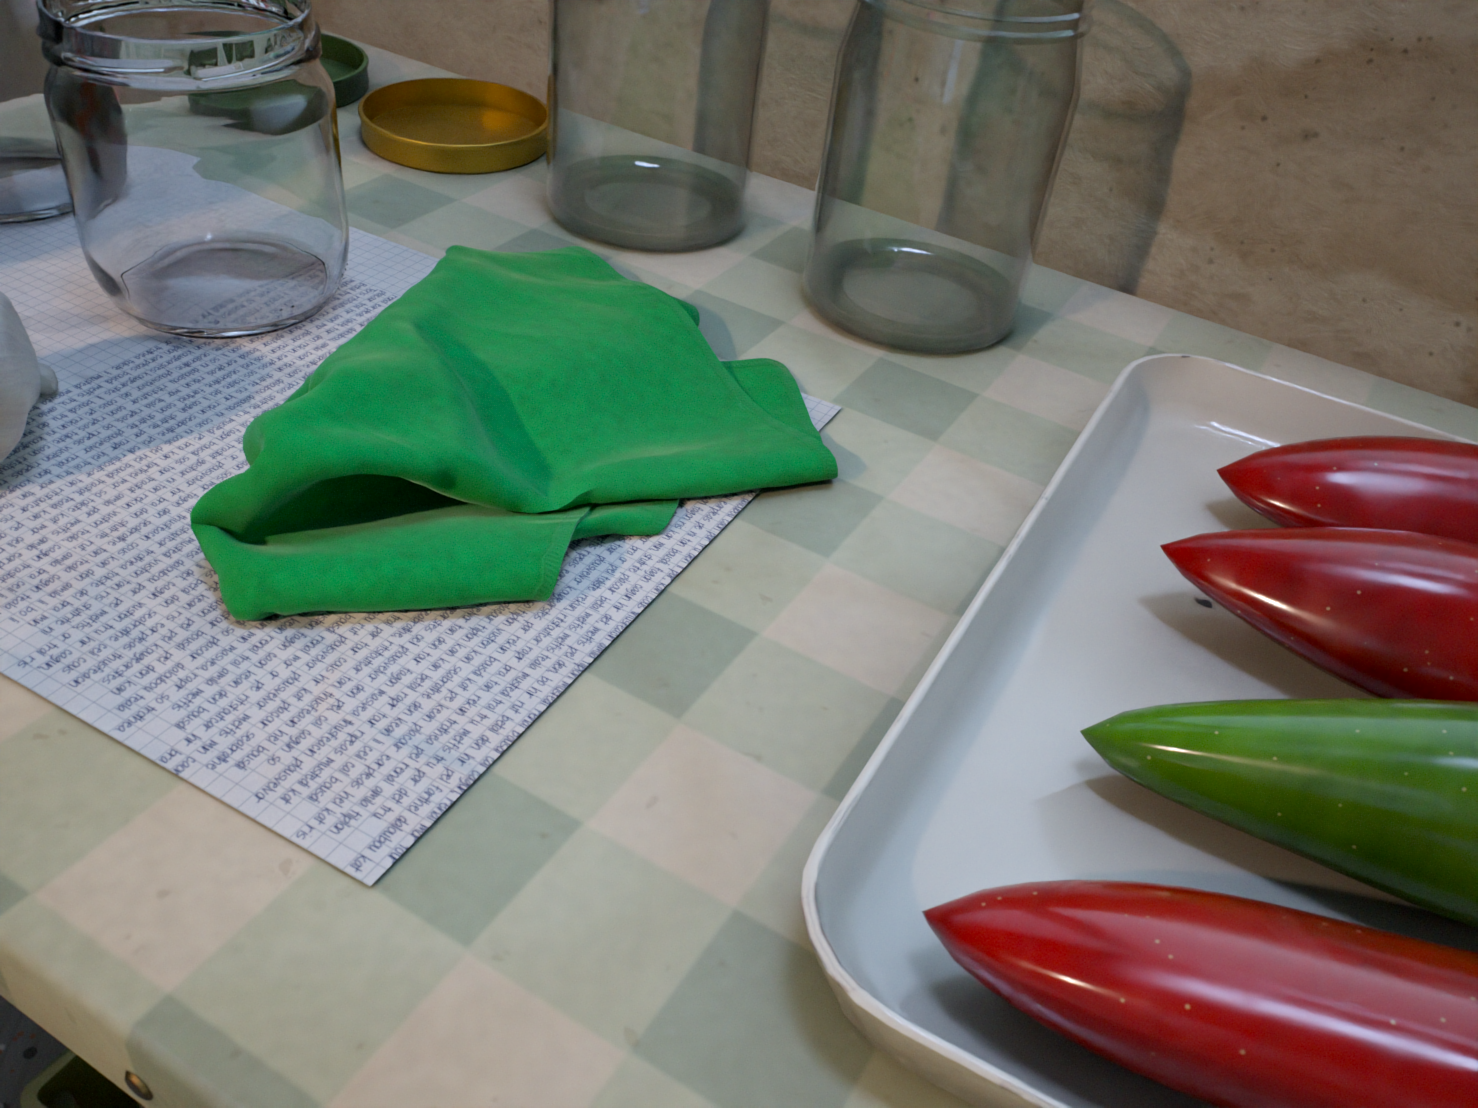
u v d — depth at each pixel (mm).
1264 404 429
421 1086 230
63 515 343
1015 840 285
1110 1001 222
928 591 356
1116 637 344
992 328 485
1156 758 283
